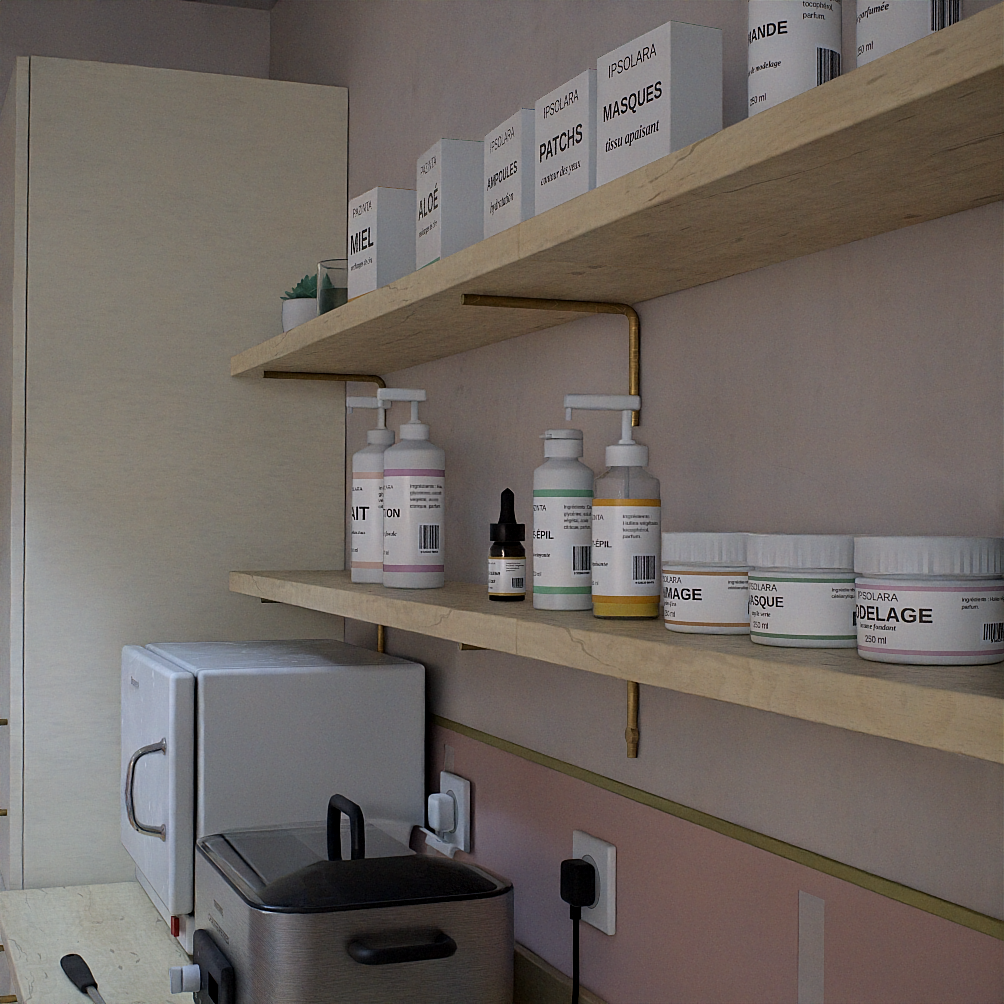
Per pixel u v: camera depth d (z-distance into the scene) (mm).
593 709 1508
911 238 1042
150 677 1908
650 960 1387
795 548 921
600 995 1484
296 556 2304
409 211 1755
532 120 1349
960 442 992
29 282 2168
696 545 1030
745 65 1247
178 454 2242
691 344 1329
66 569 2184
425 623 1382
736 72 1261
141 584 2222
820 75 956
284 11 2737
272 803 1812
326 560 2321
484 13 1803
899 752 1049
